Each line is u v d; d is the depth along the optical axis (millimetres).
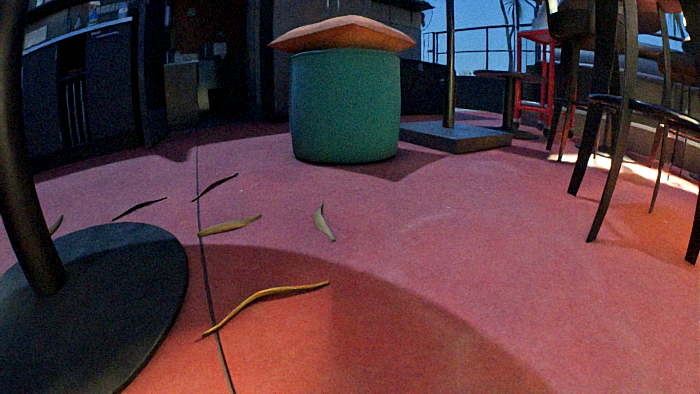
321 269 369
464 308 288
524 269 345
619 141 327
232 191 658
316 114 817
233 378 196
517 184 702
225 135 1631
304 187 684
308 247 422
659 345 145
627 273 286
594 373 160
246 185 701
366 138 844
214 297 299
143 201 588
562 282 304
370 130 838
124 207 547
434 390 191
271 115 2144
